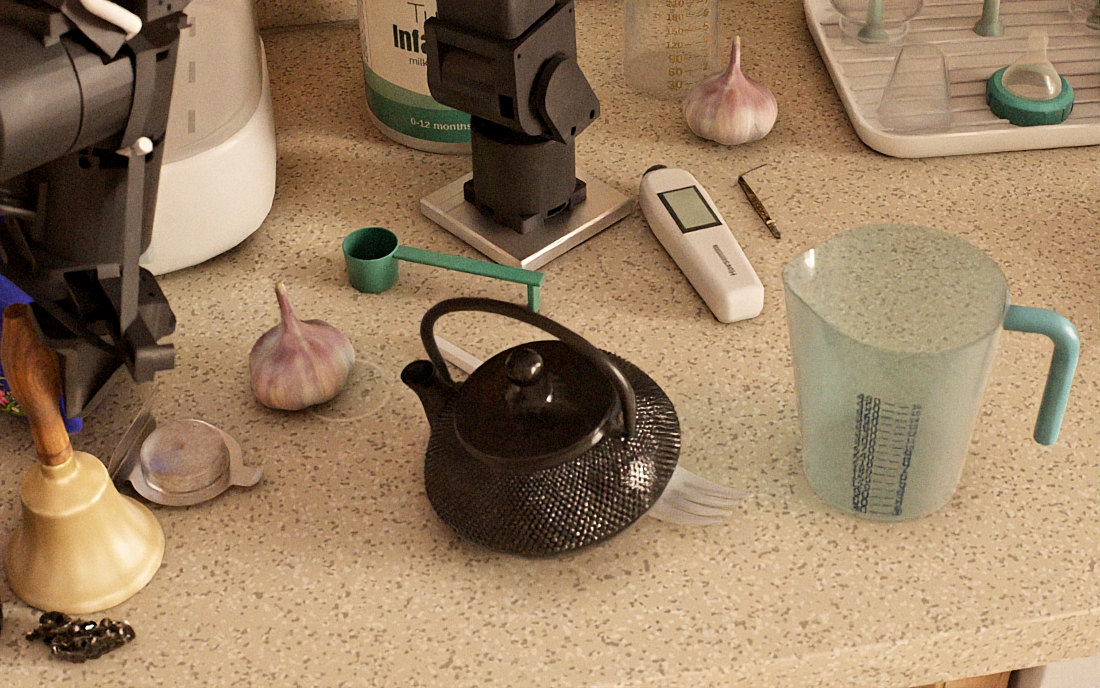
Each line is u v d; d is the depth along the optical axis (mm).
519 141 1043
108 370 823
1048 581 875
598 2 1301
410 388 912
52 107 679
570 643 854
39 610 874
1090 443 947
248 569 893
